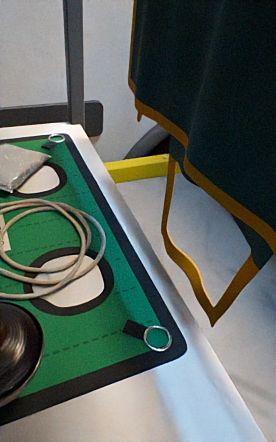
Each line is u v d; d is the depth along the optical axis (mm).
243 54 340
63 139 698
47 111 965
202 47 436
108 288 446
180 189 1131
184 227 997
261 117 343
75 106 736
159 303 436
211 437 332
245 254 939
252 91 343
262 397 663
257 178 369
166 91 520
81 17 631
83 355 377
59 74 926
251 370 700
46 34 853
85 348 384
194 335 410
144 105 574
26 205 542
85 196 579
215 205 1085
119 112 1065
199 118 418
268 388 676
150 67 532
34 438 319
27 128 734
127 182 1132
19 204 540
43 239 499
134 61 617
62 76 932
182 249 932
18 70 882
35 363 308
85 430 327
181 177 1182
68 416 335
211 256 923
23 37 839
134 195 1086
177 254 668
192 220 1023
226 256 927
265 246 420
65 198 570
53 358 372
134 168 1107
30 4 801
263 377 692
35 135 715
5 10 791
